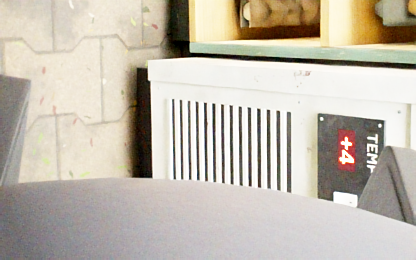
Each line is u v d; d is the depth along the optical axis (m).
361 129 1.117
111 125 1.505
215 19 1.523
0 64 1.330
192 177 1.376
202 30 1.500
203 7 1.498
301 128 1.201
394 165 0.084
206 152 1.351
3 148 0.068
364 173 1.120
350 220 0.052
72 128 1.441
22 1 1.350
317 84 1.168
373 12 1.361
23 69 1.360
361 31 1.339
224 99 1.311
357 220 0.052
